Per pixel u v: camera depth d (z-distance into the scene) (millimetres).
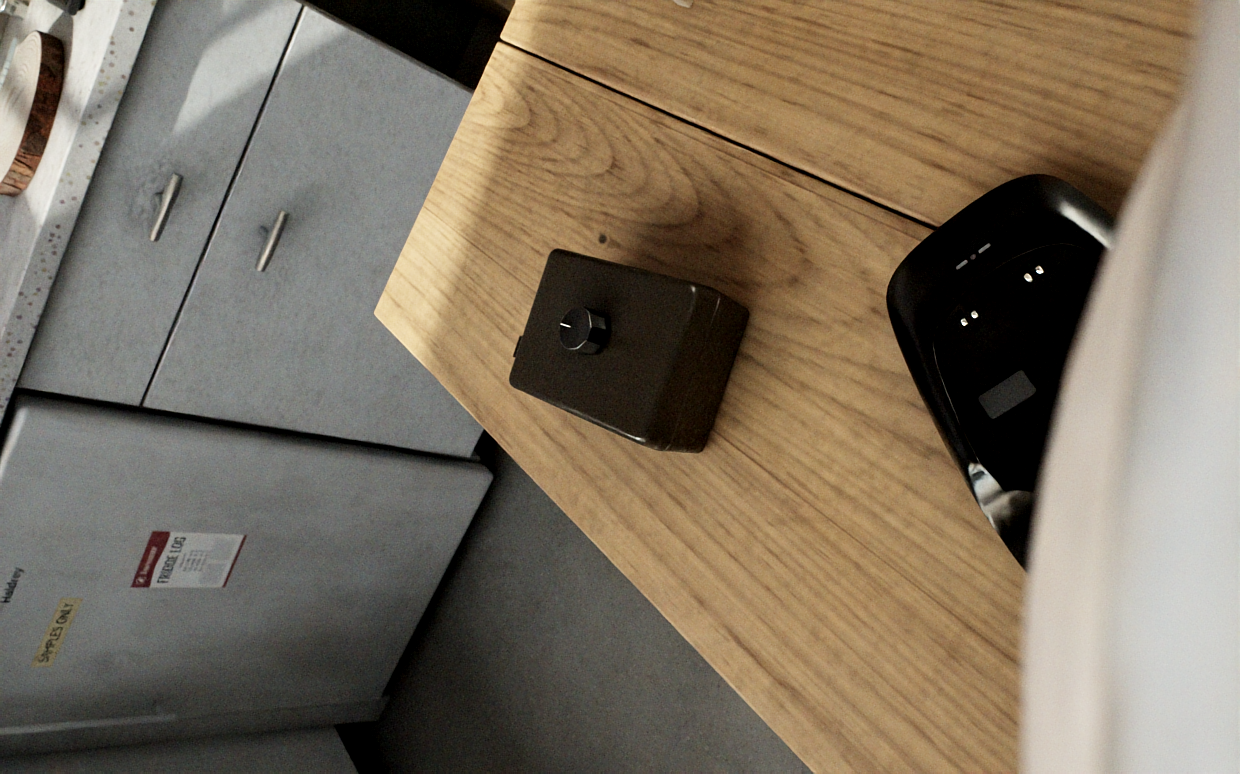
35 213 1113
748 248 326
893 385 278
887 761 258
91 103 1058
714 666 303
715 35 357
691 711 1392
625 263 367
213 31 1118
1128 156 244
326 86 1228
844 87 311
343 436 1520
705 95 354
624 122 384
